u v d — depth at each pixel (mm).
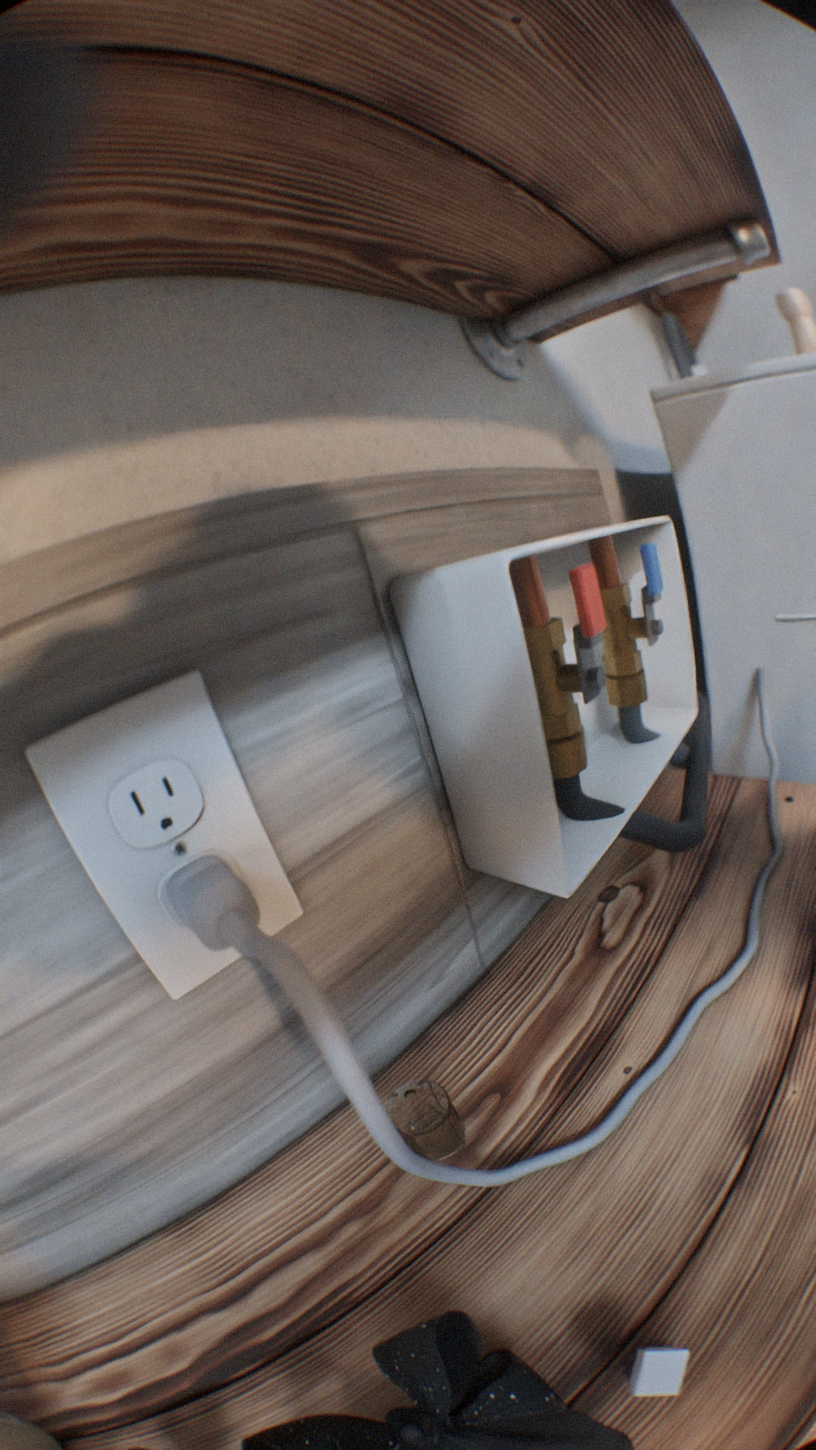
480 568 180
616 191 118
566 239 167
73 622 140
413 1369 64
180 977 164
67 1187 124
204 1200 170
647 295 234
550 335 309
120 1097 149
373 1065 243
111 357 137
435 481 244
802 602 314
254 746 190
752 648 369
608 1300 87
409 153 96
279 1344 88
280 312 182
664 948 261
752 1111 140
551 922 322
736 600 363
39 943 134
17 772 130
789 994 187
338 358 208
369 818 230
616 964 265
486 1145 181
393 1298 111
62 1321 75
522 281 217
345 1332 95
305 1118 213
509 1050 234
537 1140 175
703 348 678
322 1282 122
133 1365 63
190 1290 114
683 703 368
